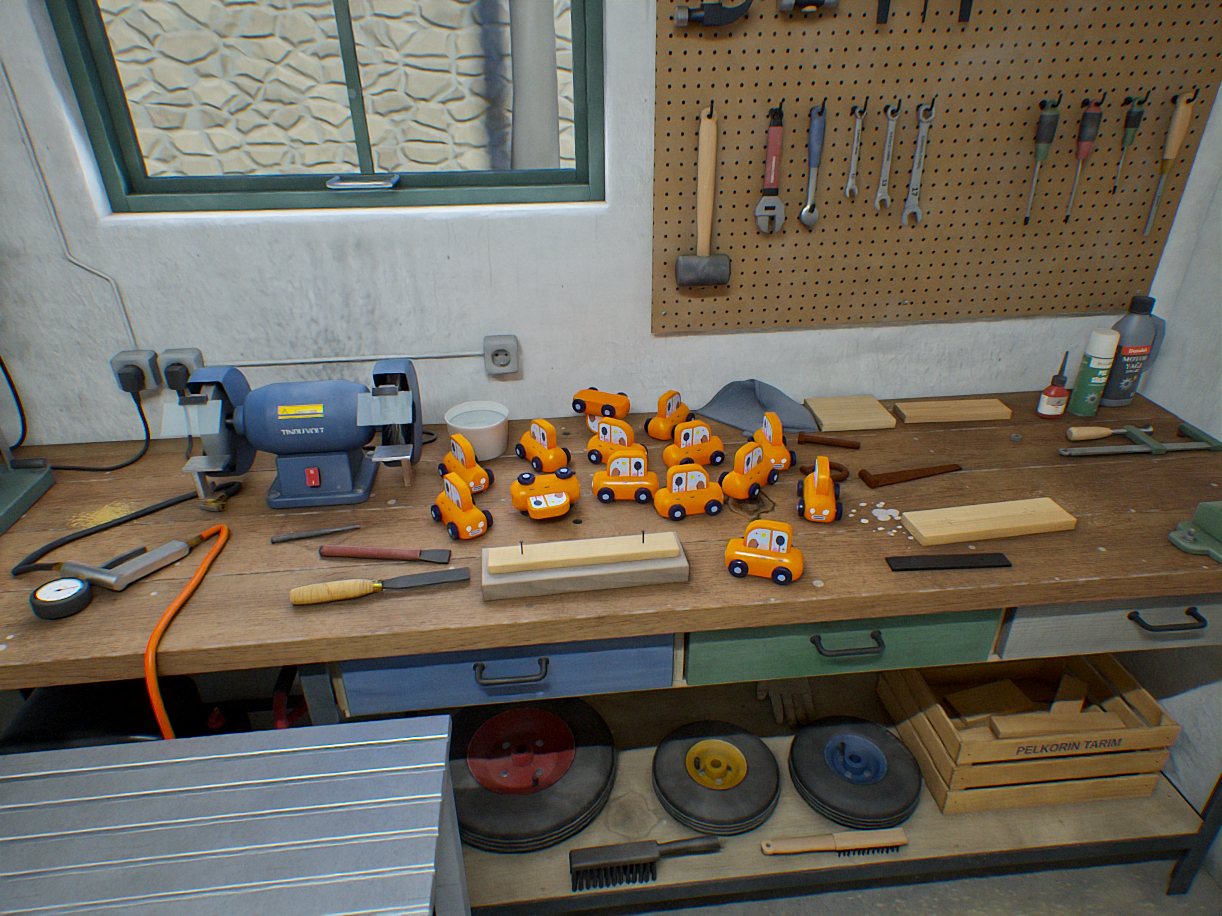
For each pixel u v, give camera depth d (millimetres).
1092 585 1185
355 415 1322
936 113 1447
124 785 961
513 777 1642
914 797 1595
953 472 1457
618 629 1128
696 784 1607
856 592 1152
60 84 1331
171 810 930
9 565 1231
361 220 1452
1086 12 1396
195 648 1065
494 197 1521
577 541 1191
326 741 1014
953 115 1452
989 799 1612
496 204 1527
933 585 1166
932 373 1730
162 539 1287
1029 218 1561
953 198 1525
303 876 856
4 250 1413
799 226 1518
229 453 1347
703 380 1679
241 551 1255
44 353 1505
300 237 1453
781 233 1521
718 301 1572
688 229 1498
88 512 1360
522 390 1644
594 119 1474
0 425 1562
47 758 999
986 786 1670
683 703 1884
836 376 1708
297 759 990
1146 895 1675
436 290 1525
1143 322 1605
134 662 1064
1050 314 1693
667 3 1317
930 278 1598
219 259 1457
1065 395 1616
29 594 1168
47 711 1416
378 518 1335
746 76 1383
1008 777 1585
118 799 953
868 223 1530
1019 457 1500
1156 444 1504
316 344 1551
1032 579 1177
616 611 1119
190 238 1435
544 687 1221
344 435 1326
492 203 1526
